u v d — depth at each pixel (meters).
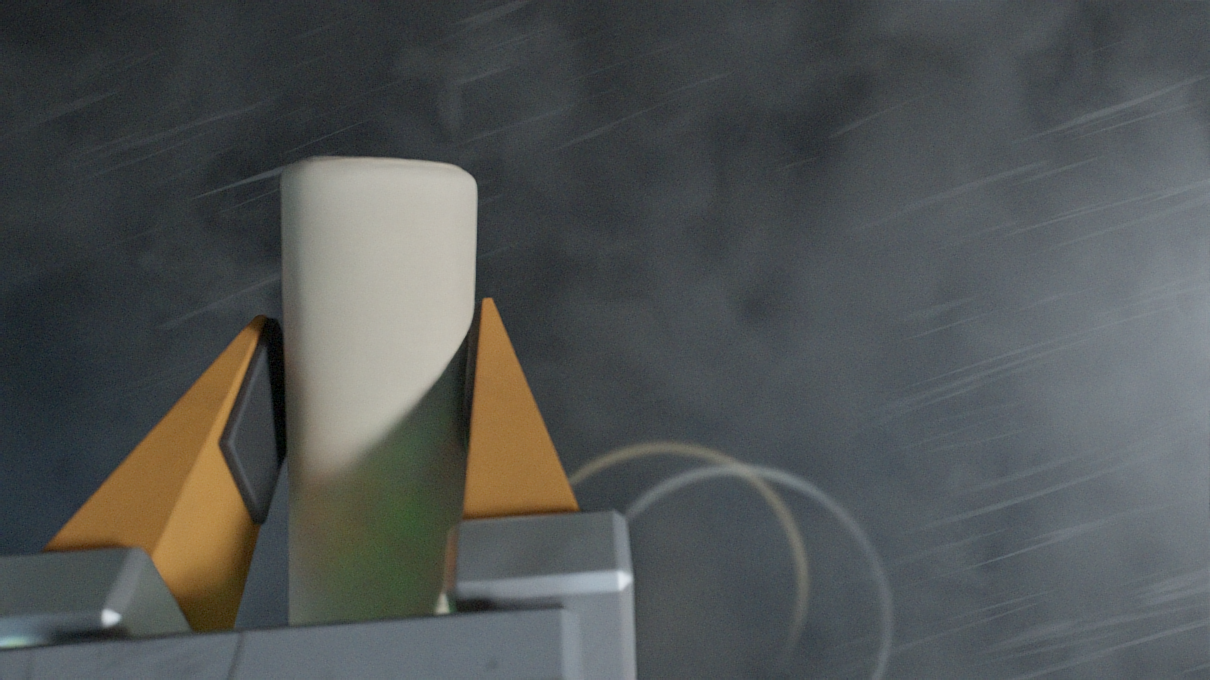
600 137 0.269
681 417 0.264
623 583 0.100
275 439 0.152
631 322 0.267
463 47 0.275
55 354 0.286
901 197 0.259
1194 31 0.252
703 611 0.262
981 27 0.258
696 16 0.267
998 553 0.253
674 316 0.265
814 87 0.263
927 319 0.257
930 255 0.258
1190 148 0.251
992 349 0.255
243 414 0.138
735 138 0.265
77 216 0.287
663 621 0.263
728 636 0.261
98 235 0.286
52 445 0.286
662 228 0.266
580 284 0.269
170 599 0.112
